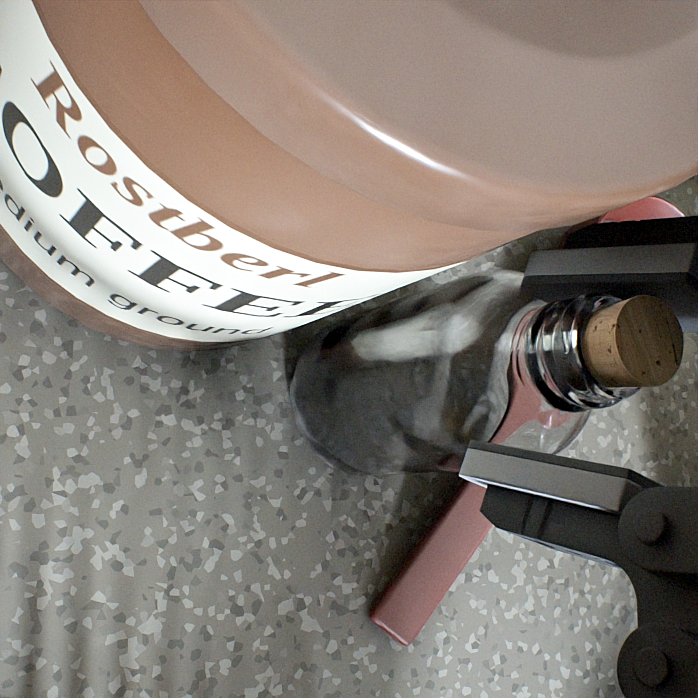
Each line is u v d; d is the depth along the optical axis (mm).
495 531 254
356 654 230
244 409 225
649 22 112
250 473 224
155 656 208
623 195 111
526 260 272
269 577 223
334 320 240
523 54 102
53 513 202
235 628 217
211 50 96
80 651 201
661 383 151
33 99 138
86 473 206
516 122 102
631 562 132
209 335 194
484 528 241
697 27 116
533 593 257
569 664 260
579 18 106
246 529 222
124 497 209
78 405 208
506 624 252
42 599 199
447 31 98
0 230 190
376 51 95
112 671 203
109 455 209
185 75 105
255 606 220
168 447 216
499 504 162
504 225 114
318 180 111
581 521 148
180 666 210
